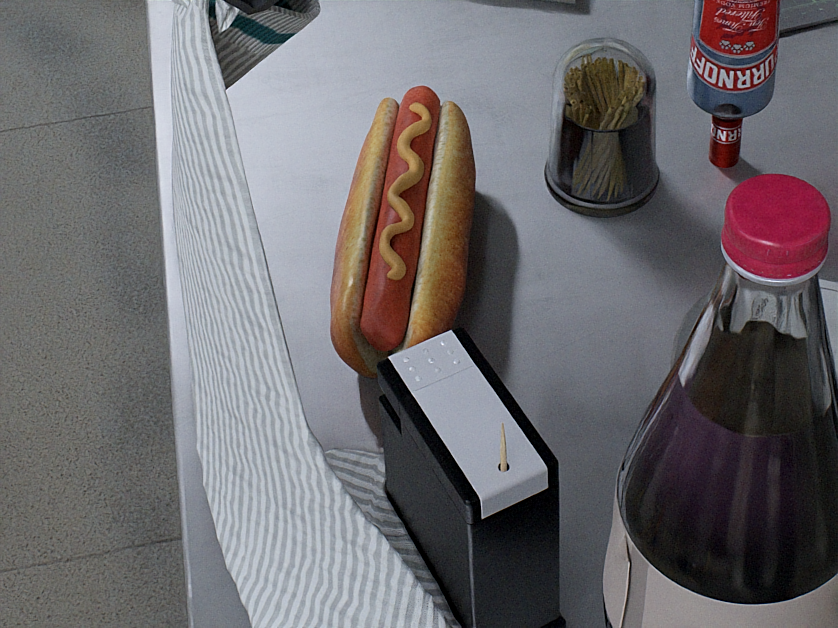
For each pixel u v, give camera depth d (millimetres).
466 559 575
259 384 594
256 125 852
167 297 767
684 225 781
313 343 741
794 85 850
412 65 880
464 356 599
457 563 587
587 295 753
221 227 562
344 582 603
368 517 661
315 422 708
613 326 738
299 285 768
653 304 746
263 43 557
